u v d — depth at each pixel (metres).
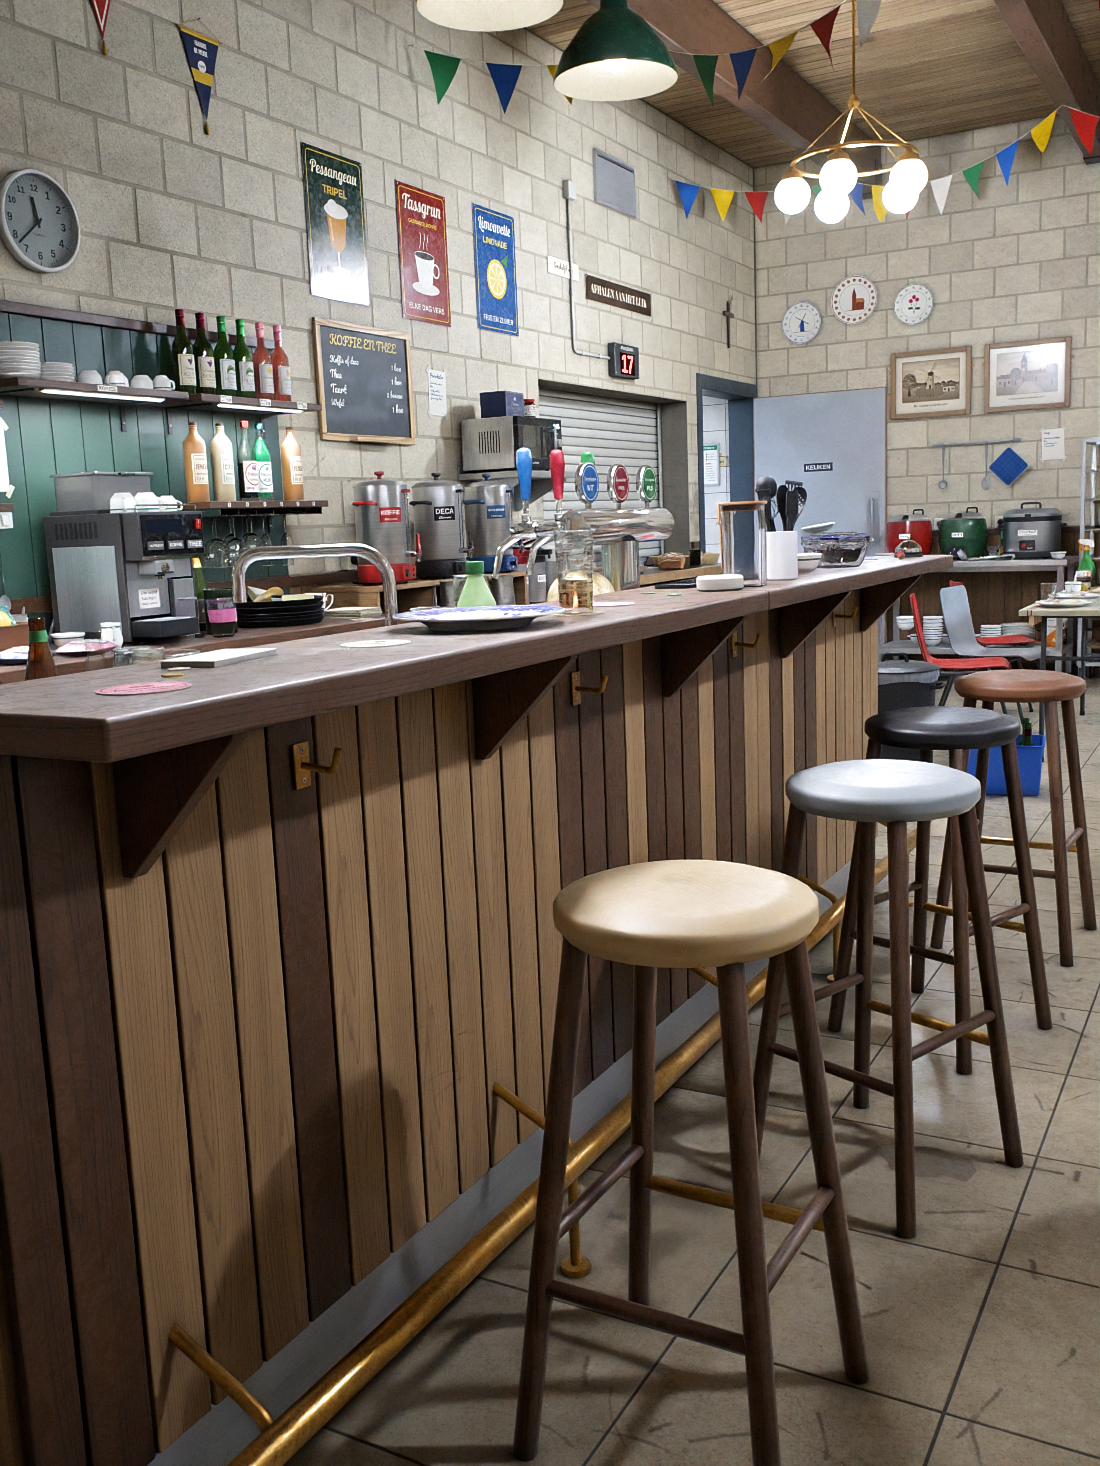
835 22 6.868
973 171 7.772
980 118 8.688
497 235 6.611
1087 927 3.761
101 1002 1.427
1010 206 8.899
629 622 2.028
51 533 4.154
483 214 6.489
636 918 1.563
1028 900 3.015
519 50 6.737
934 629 9.125
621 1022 2.603
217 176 4.883
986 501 9.281
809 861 3.641
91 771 1.405
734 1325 1.995
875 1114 2.670
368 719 1.830
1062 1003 3.219
